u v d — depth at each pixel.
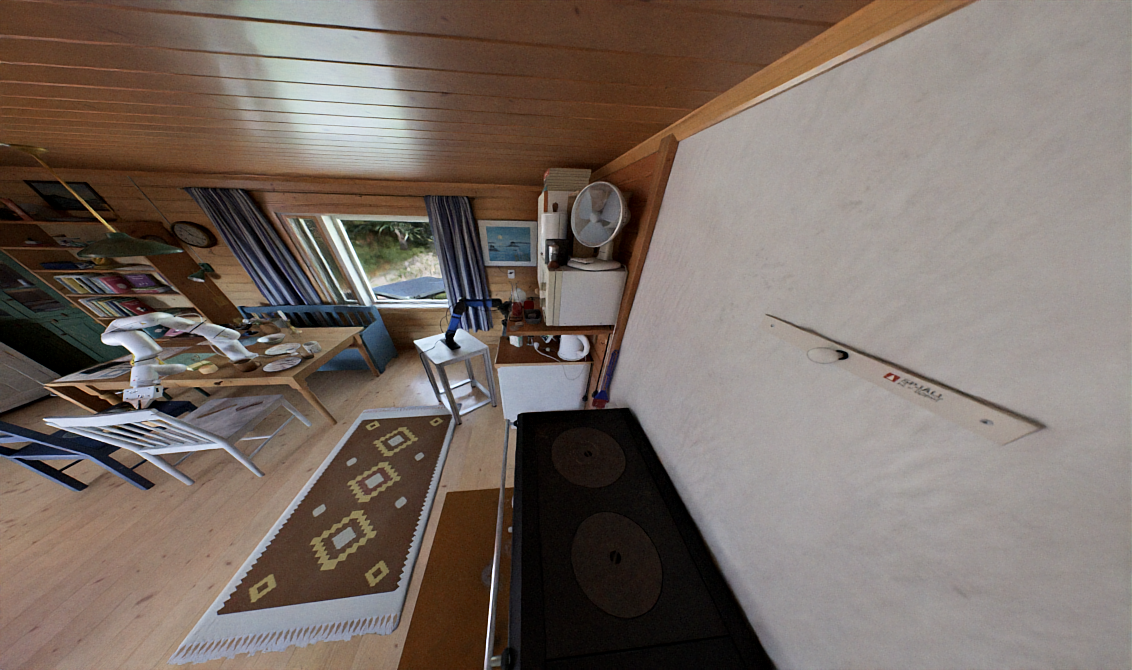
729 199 0.504
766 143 0.424
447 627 1.014
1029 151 0.204
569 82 0.442
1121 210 0.174
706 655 0.439
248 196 1.917
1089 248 0.183
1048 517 0.200
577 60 0.379
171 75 0.456
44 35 0.355
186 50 0.382
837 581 0.340
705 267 0.576
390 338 2.753
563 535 0.599
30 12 0.313
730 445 0.517
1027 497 0.209
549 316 1.025
